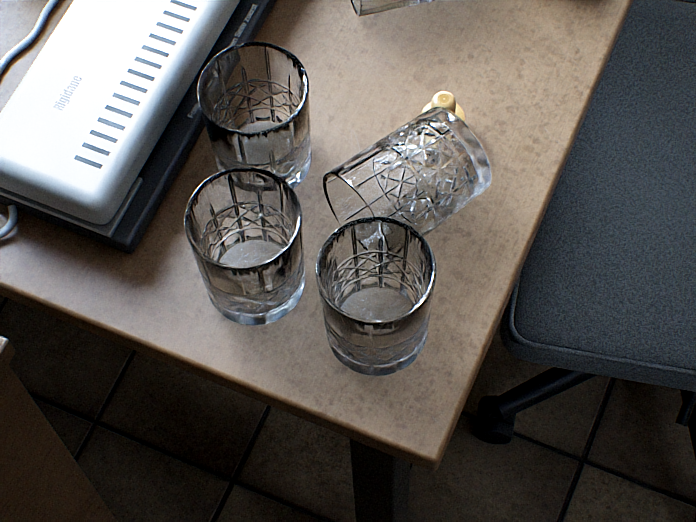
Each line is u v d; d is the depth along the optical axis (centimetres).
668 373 125.2
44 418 113.7
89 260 99.9
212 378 96.7
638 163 134.3
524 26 108.6
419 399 94.0
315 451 169.7
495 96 105.5
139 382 174.8
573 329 126.6
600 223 130.5
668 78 139.5
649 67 140.1
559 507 165.4
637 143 135.6
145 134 97.4
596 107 137.4
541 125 104.2
